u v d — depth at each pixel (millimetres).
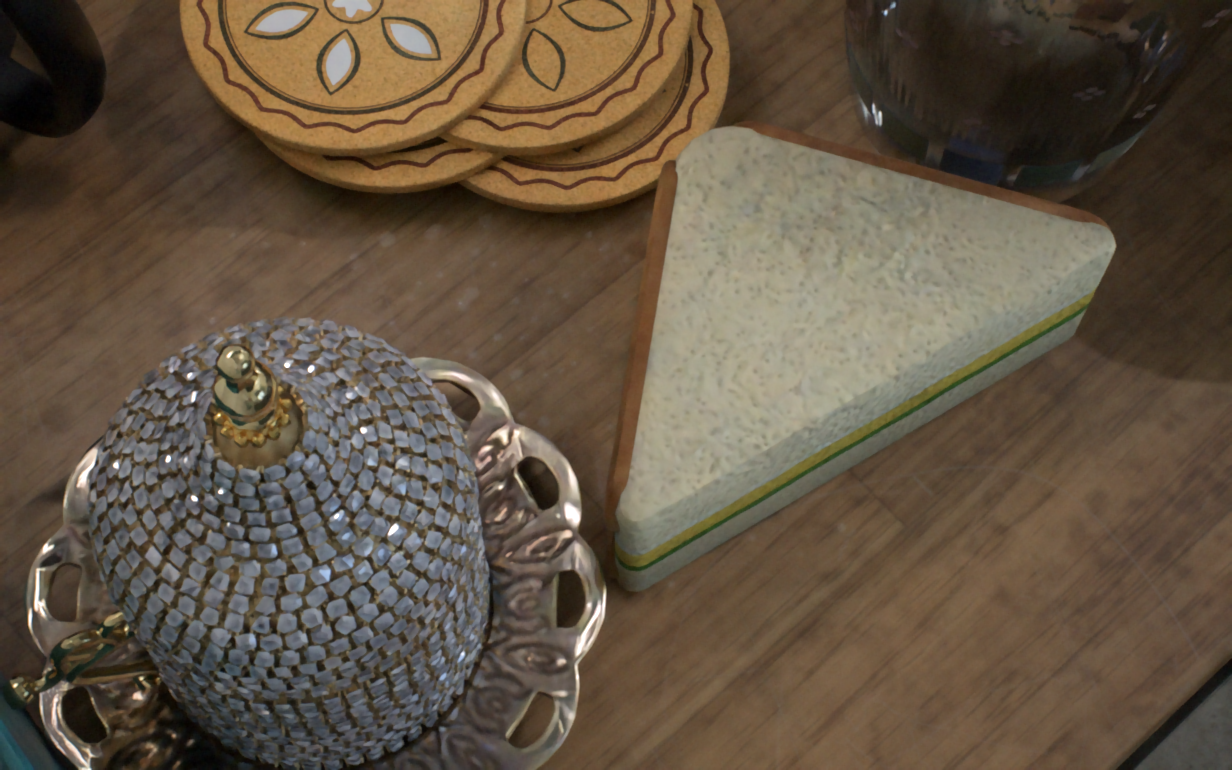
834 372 375
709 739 390
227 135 442
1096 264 388
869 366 376
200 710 360
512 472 399
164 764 375
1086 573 404
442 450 332
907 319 380
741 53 452
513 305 427
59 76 387
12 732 331
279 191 437
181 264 430
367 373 332
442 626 349
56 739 373
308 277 429
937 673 396
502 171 427
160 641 325
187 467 315
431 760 378
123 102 445
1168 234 435
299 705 339
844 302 381
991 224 388
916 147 418
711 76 437
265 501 311
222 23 427
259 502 313
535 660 385
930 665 397
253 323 340
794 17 456
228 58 424
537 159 428
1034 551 406
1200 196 439
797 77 450
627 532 368
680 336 378
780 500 401
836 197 390
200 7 429
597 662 396
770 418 372
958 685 395
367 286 428
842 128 445
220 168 439
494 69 423
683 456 368
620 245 433
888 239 386
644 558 381
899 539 407
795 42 453
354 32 427
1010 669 396
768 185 391
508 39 426
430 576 327
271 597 317
